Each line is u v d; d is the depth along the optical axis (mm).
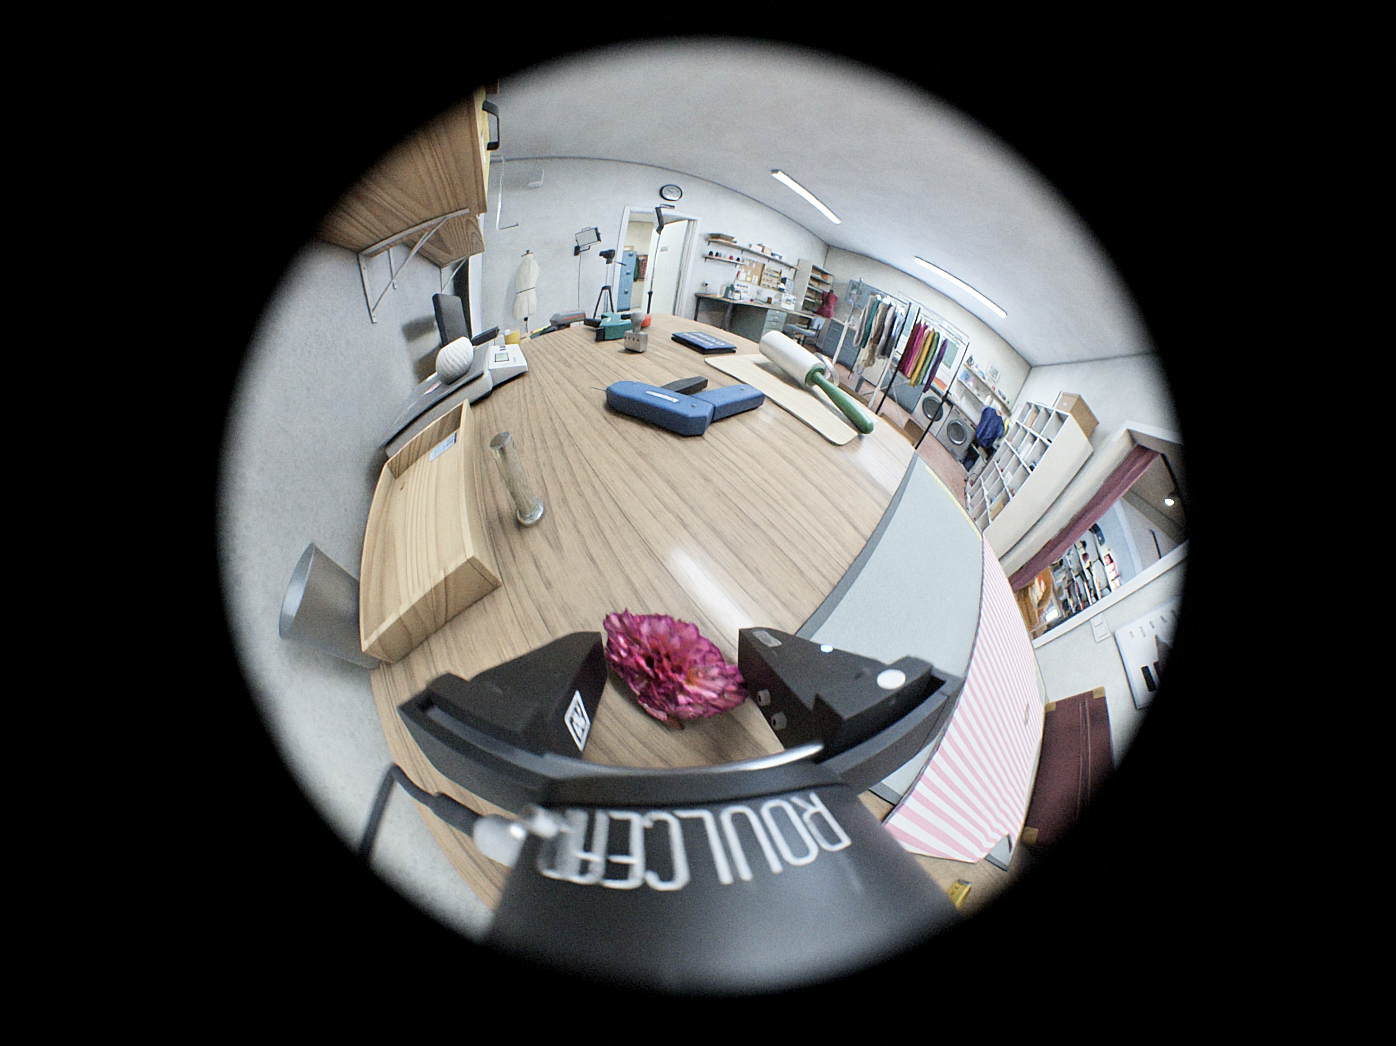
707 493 202
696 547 173
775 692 69
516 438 216
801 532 193
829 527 200
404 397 236
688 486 204
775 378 359
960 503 279
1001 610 151
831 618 150
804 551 183
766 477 222
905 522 217
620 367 328
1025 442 723
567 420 239
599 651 100
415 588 97
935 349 1099
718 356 396
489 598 125
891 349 1590
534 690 50
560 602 137
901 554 191
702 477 211
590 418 243
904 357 1339
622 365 333
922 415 3038
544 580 142
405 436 160
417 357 264
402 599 85
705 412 227
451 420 192
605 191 615
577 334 459
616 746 91
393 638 53
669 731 102
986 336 1140
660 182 710
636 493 193
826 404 337
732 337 506
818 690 56
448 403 206
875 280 2340
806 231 1973
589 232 972
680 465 216
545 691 51
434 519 136
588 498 184
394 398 186
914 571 181
